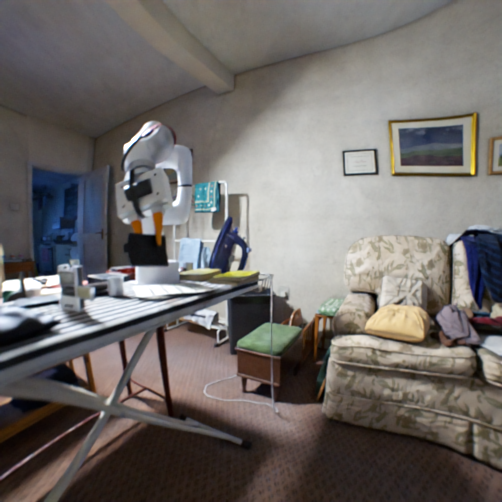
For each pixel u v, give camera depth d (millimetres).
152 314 521
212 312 2225
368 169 1821
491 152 1402
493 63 1388
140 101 2687
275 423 1143
